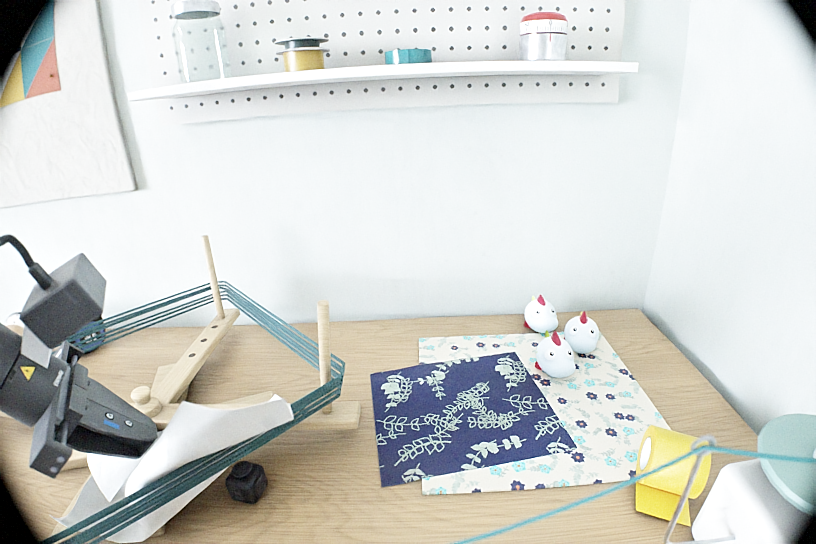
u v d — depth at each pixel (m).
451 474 0.426
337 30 0.547
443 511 0.390
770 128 0.429
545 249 0.713
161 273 0.725
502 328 0.693
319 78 0.475
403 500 0.403
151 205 0.670
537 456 0.440
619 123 0.622
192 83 0.473
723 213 0.529
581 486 0.405
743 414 0.495
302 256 0.714
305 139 0.629
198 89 0.476
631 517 0.367
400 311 0.763
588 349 0.577
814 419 0.283
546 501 0.393
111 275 0.725
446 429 0.484
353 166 0.648
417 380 0.570
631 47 0.573
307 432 0.494
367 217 0.685
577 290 0.748
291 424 0.400
